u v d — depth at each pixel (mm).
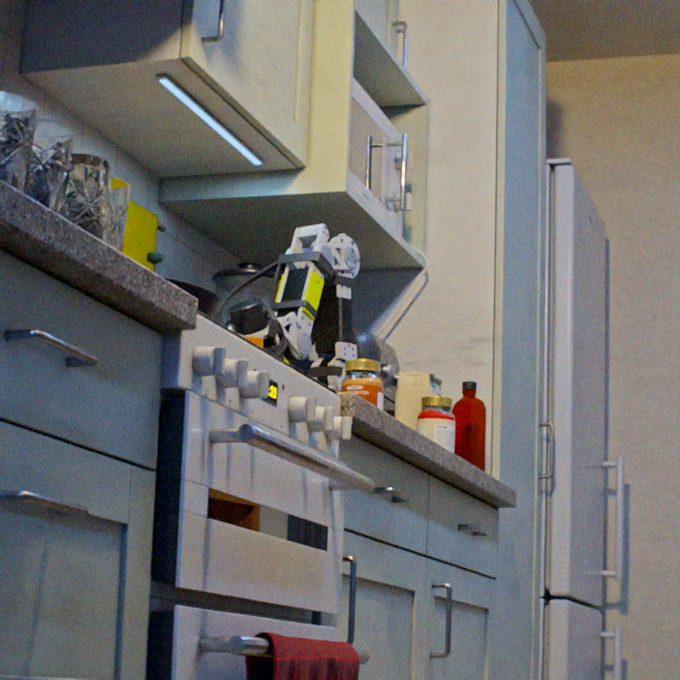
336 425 2364
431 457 2864
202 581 1885
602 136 4922
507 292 3711
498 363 3633
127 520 1772
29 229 1494
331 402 2400
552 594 4011
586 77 4974
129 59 2679
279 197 3227
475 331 3662
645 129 4886
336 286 3133
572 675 4023
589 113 4949
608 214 4868
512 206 3828
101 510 1712
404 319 3717
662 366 4728
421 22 3853
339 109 3206
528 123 4049
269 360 2154
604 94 4946
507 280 3715
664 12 4603
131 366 1793
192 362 1907
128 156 3153
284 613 2277
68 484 1642
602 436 4558
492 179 3722
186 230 3420
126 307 1764
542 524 4049
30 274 1577
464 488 3236
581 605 4183
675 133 4855
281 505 2148
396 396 3292
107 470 1728
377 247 3567
